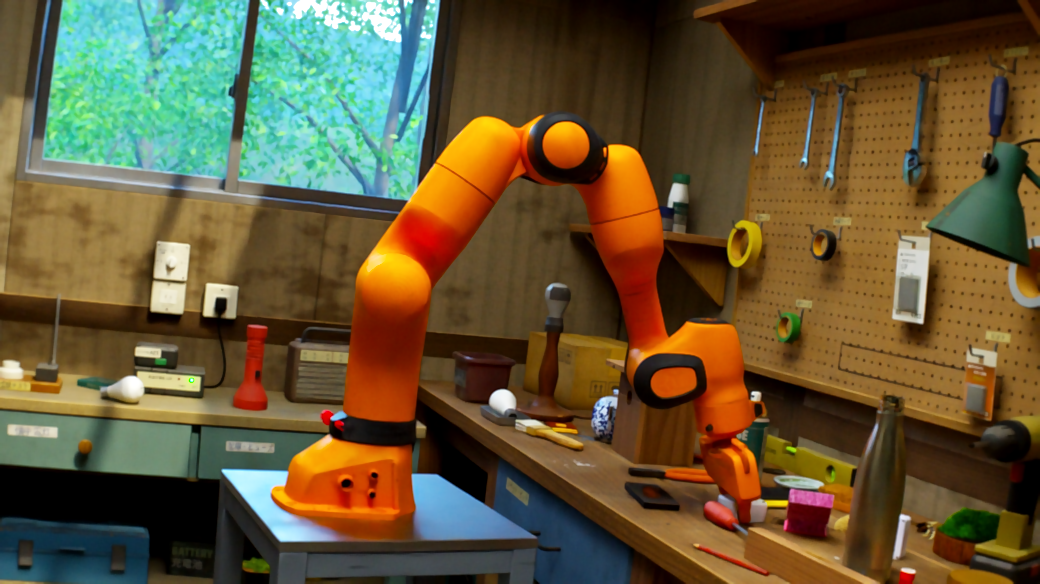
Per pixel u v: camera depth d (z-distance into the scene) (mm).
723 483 1736
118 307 2687
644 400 1703
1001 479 1719
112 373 2695
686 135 2889
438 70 2956
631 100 3124
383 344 1600
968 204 1399
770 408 2397
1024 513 1419
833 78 2126
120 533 2435
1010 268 1626
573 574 1877
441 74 2961
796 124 2343
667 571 1621
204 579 2579
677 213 2727
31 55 2567
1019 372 1666
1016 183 1403
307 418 2510
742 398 1708
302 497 1588
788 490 1900
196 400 2547
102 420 2337
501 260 3028
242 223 2782
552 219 3069
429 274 1692
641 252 1676
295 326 2847
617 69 3102
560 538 1946
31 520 2400
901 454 1413
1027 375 1649
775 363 2338
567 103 3058
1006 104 1708
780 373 2306
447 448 3015
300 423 2487
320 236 2853
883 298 2015
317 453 1621
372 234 2900
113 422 2346
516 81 3003
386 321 1561
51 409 2293
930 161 1920
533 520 2073
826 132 2235
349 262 2885
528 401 2788
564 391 2765
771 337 2363
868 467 1419
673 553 1532
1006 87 1703
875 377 2014
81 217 2641
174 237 2725
